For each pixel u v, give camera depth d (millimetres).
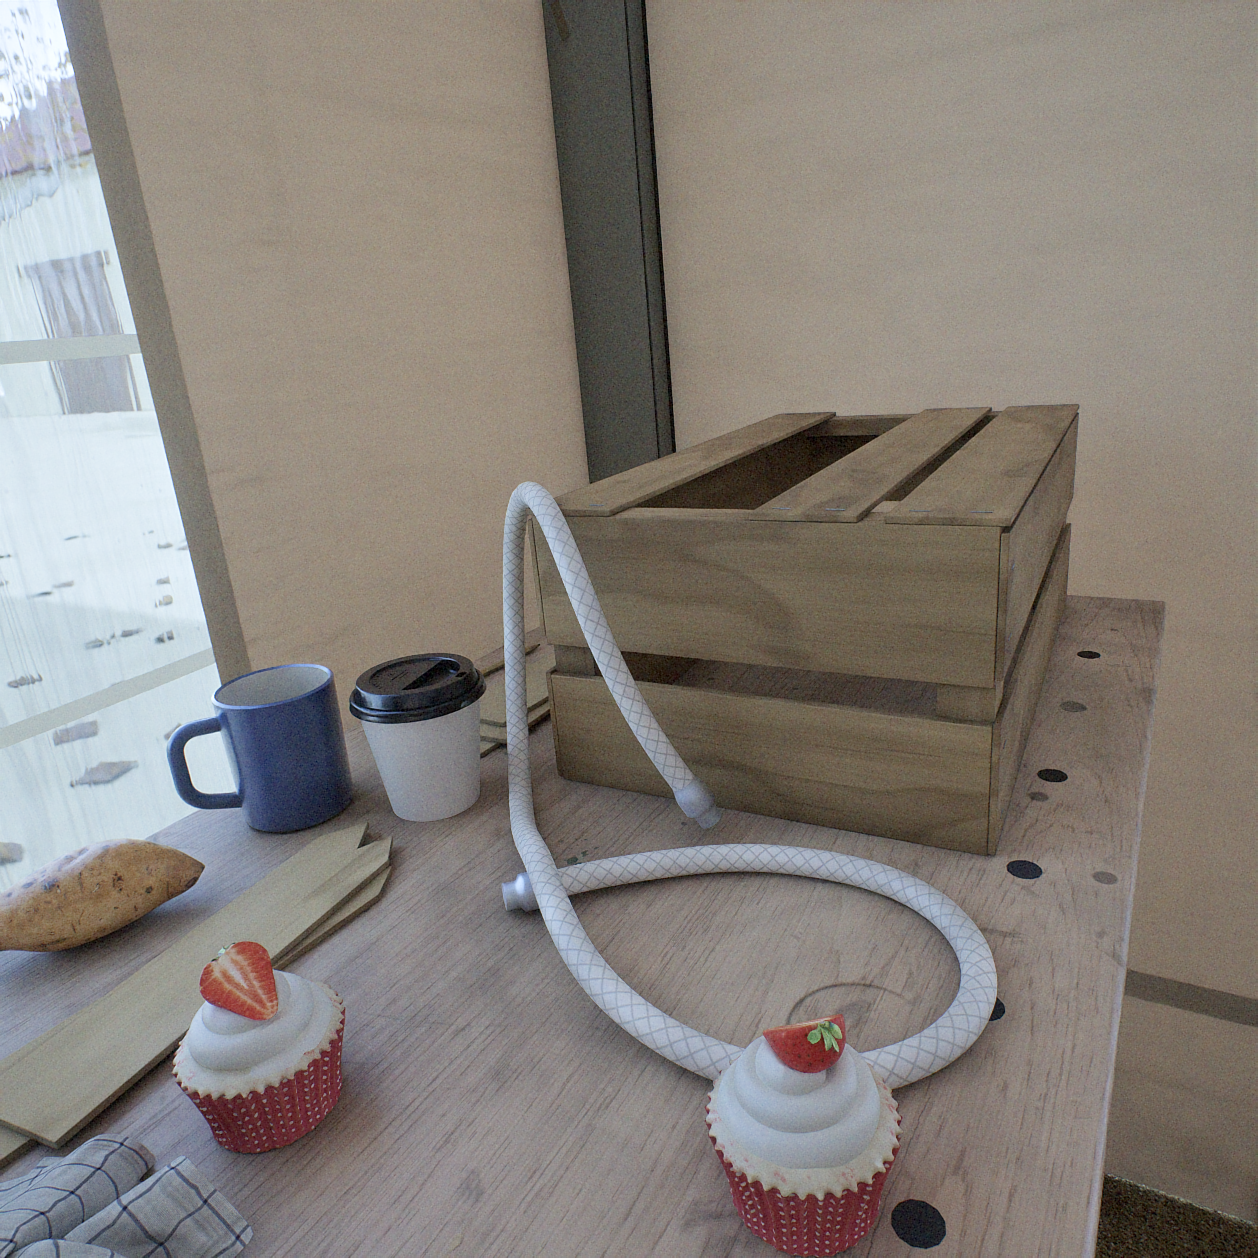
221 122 779
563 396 1228
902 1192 341
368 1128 390
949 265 1026
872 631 526
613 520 584
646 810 622
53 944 510
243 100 796
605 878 529
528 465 1182
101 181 694
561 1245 333
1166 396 960
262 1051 371
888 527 503
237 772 624
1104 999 424
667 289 1191
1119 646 826
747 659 570
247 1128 375
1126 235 934
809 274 1105
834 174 1057
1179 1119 1208
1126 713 698
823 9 1009
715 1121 330
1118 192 926
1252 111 855
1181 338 938
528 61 1106
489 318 1095
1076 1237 319
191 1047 375
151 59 722
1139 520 1009
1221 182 883
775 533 535
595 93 1103
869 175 1039
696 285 1172
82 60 675
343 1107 401
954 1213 332
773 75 1053
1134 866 518
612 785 654
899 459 670
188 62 749
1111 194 929
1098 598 954
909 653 520
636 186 1116
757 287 1137
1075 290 971
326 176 878
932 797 542
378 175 933
